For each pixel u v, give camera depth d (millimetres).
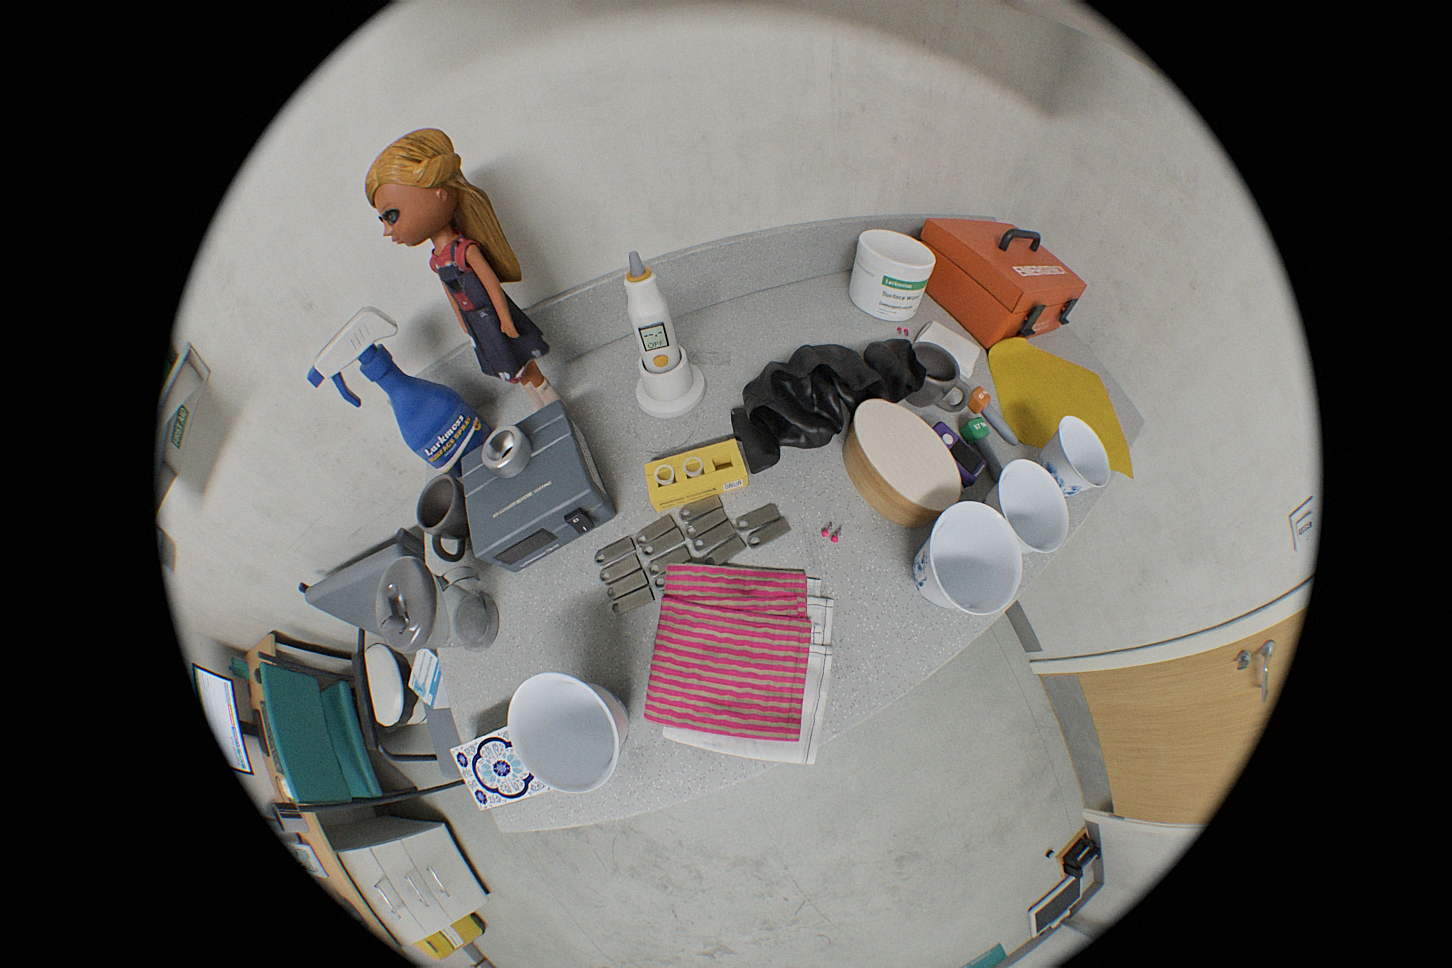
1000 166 366
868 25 147
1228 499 193
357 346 167
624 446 344
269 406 155
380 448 338
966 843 611
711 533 295
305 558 336
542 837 685
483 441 338
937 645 245
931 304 445
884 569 278
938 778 778
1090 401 360
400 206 107
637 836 731
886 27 146
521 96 142
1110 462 312
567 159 220
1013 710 847
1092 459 249
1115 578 543
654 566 288
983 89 219
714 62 180
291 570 317
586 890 578
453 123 126
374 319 170
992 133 299
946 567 263
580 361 406
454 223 167
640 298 252
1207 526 254
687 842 727
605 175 253
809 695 229
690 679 232
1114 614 547
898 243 369
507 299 231
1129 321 355
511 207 232
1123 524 504
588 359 407
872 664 243
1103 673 577
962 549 254
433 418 267
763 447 310
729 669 237
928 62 190
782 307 437
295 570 326
